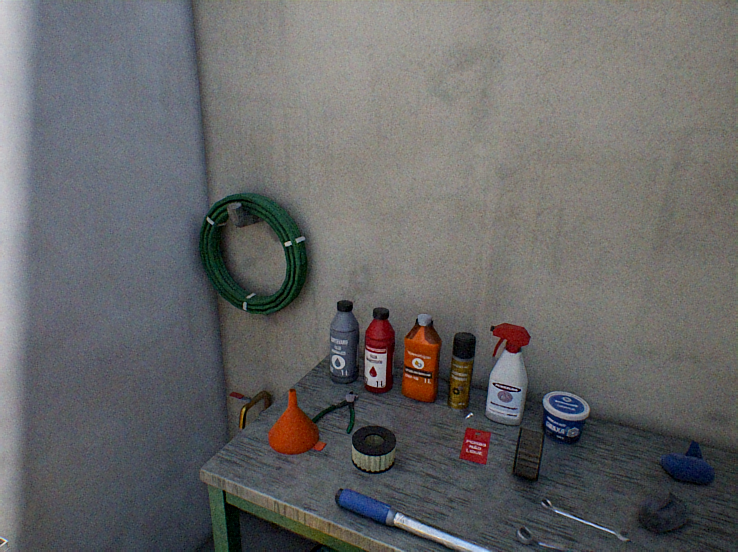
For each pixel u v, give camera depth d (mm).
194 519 1811
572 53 1047
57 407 1233
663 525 900
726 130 975
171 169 1442
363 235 1399
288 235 1410
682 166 1024
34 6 1034
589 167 1099
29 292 1122
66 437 1270
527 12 1060
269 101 1398
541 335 1264
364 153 1321
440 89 1186
